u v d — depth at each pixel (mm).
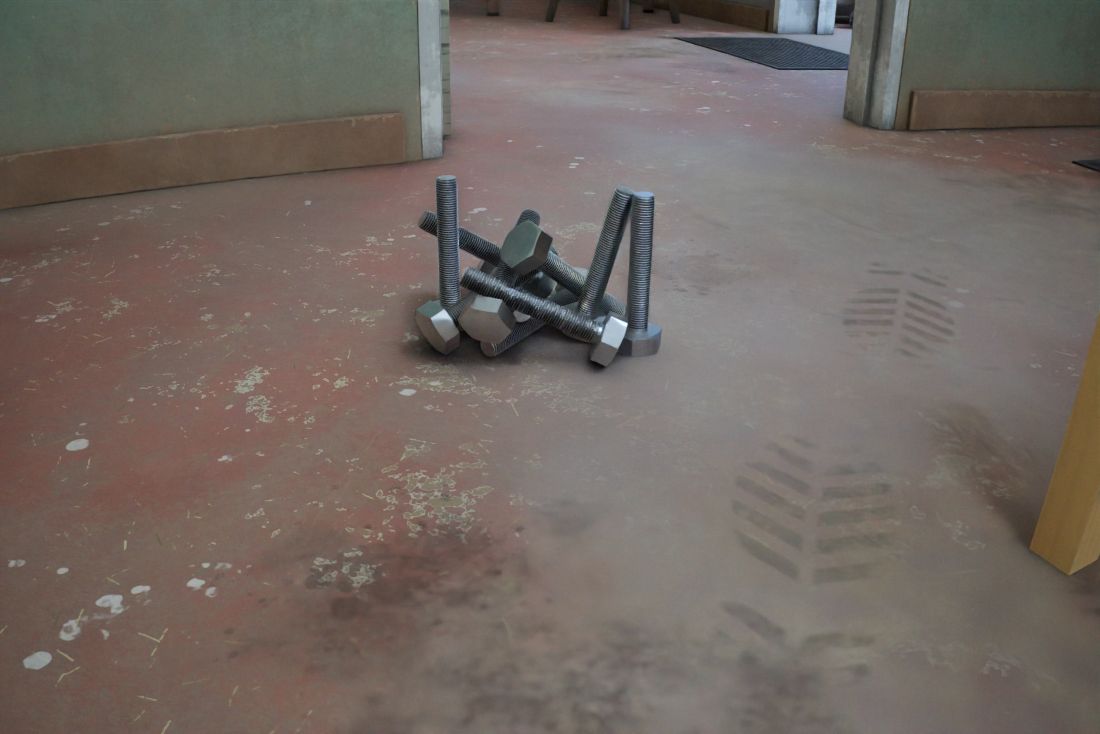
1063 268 984
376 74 1255
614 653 459
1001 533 548
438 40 1266
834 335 806
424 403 686
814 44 2724
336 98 1249
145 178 1189
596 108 1692
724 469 612
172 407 674
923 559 526
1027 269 976
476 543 538
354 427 653
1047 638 463
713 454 629
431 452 626
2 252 985
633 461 620
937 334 813
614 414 676
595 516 564
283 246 994
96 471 594
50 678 426
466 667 449
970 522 559
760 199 1179
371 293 875
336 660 450
